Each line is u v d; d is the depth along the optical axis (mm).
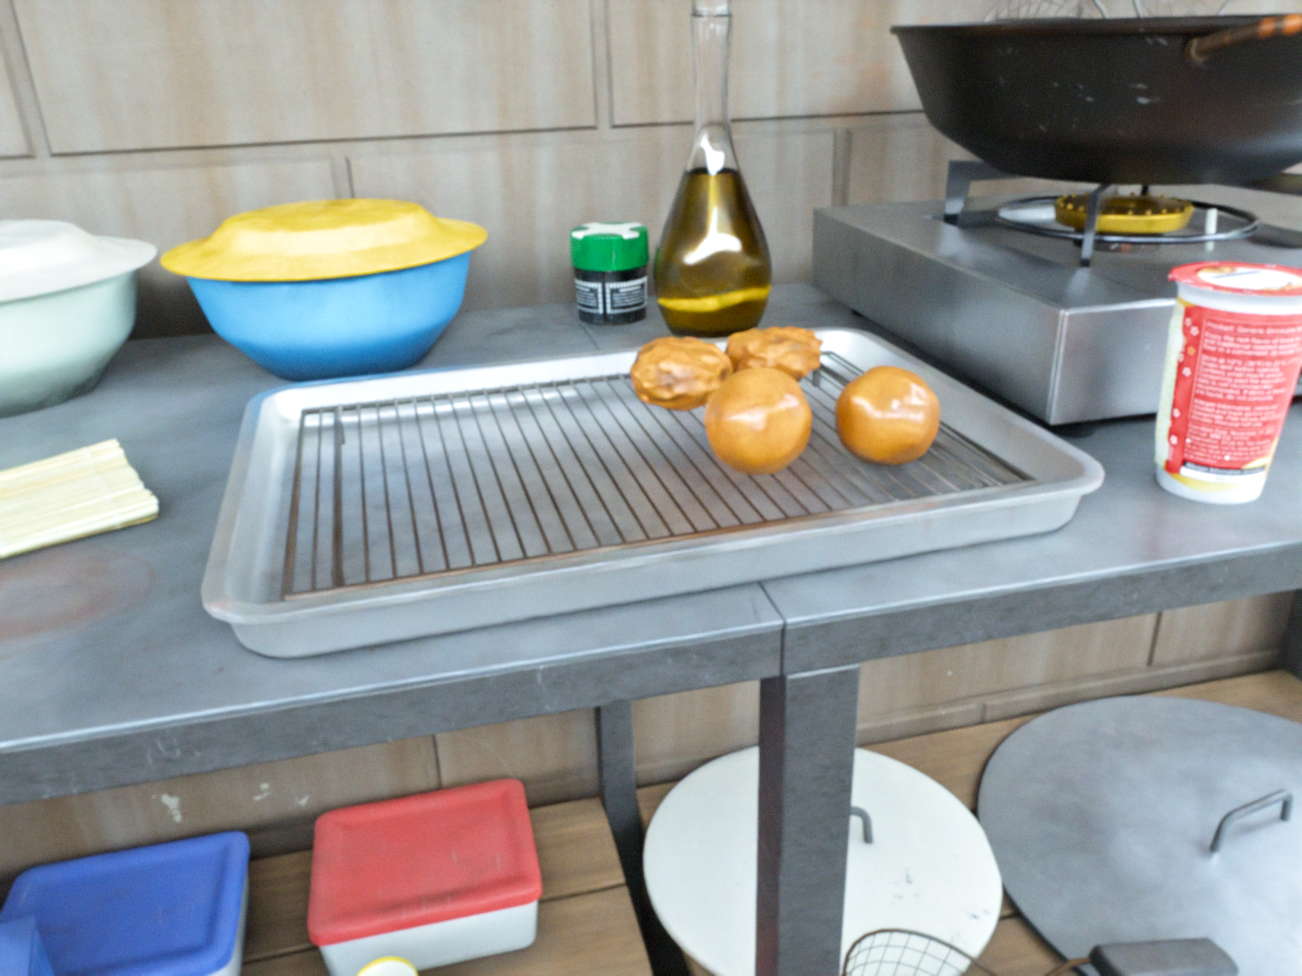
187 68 819
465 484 560
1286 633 1328
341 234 685
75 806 1057
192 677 404
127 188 843
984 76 626
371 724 405
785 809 476
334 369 722
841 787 478
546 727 1157
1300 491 530
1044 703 1329
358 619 406
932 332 686
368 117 864
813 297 928
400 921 901
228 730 391
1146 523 502
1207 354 493
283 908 1017
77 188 834
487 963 950
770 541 436
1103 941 936
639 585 437
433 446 613
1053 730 1214
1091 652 1313
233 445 632
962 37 621
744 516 514
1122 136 598
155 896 934
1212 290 477
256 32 820
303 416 611
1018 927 971
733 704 1207
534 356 785
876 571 466
